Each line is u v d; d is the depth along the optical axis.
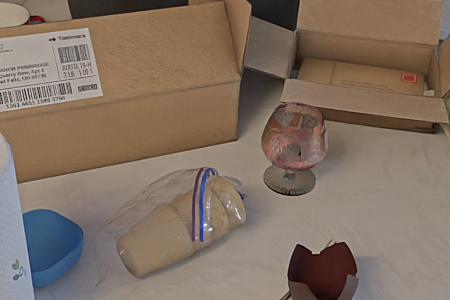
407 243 1.030
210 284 0.950
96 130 1.078
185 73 1.098
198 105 1.121
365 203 1.091
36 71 1.033
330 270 0.931
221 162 1.149
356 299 0.944
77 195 1.071
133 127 1.099
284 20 1.437
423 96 1.198
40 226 0.990
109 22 1.077
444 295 0.959
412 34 1.340
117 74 1.067
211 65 1.112
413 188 1.125
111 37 1.073
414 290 0.963
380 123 1.239
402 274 0.984
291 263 0.904
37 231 0.990
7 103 1.015
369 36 1.345
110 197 1.071
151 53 1.087
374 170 1.154
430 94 1.282
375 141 1.215
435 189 1.126
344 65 1.359
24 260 0.759
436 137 1.233
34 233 0.988
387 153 1.191
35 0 1.537
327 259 0.926
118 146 1.110
